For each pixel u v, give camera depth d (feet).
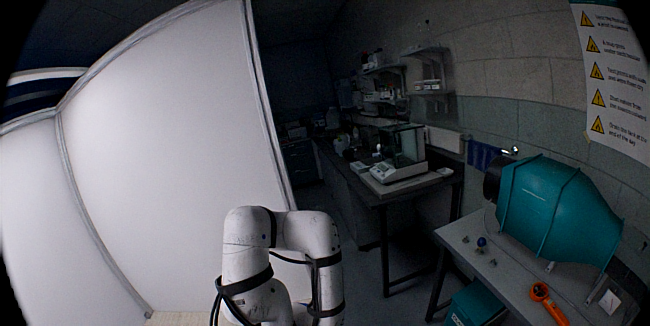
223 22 1.242
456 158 4.145
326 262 1.113
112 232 1.569
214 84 1.416
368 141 6.886
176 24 1.129
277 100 12.625
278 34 9.542
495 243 2.146
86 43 1.985
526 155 2.314
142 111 1.315
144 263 1.790
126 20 2.651
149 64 1.188
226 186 1.718
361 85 8.227
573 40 0.816
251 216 1.011
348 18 7.227
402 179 4.150
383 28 5.198
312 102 13.145
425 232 6.262
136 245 1.696
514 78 2.109
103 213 1.471
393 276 5.440
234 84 1.454
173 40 1.180
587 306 0.606
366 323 4.210
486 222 2.591
